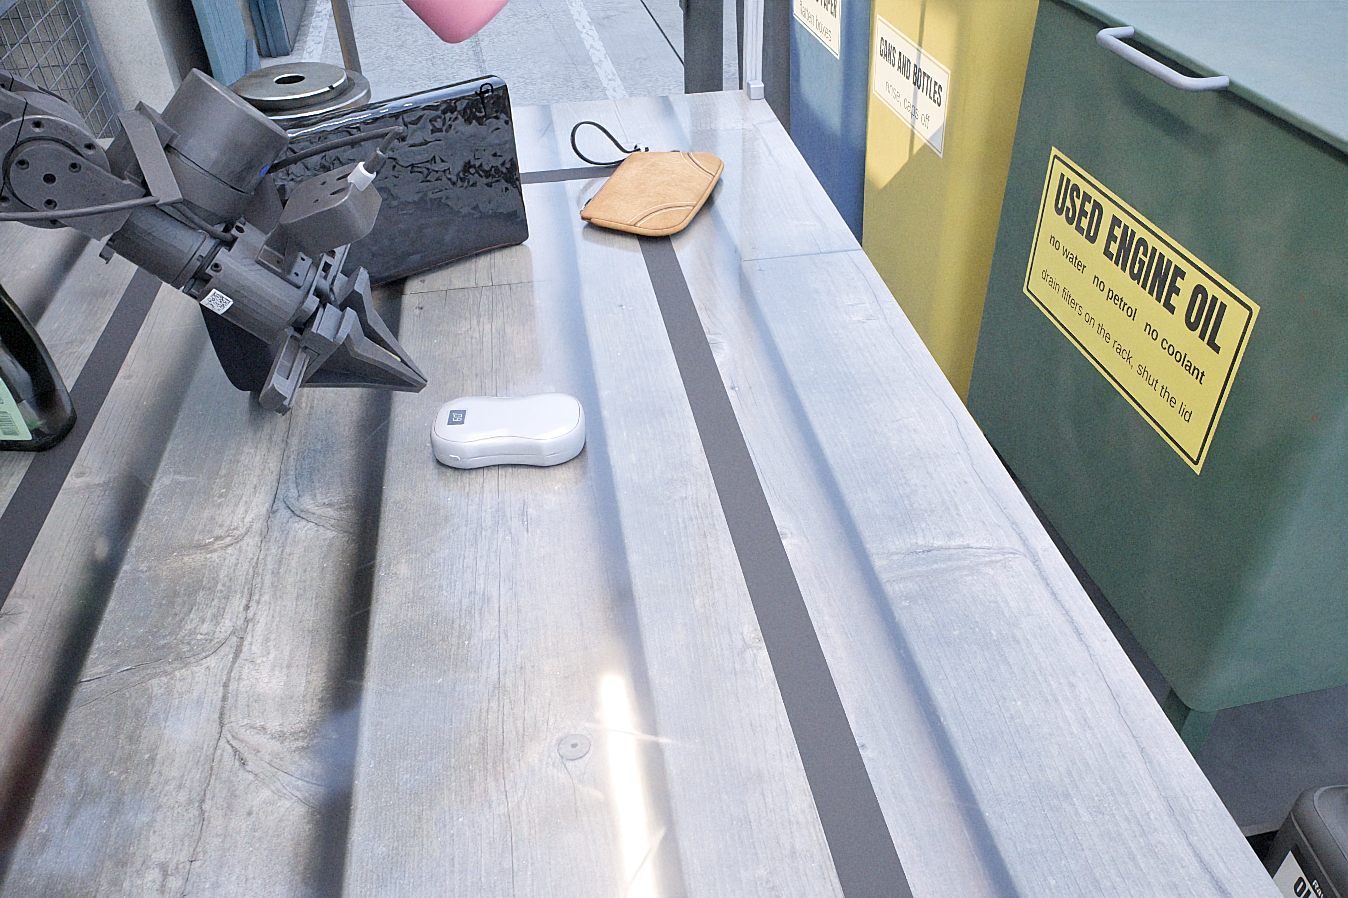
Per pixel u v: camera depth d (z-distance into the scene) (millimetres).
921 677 575
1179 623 1156
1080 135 1212
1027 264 1375
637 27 4092
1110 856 489
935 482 706
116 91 2265
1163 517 1158
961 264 1625
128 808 521
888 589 628
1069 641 593
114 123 2283
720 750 540
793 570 643
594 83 3586
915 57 1596
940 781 523
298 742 550
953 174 1545
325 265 662
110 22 2212
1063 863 486
